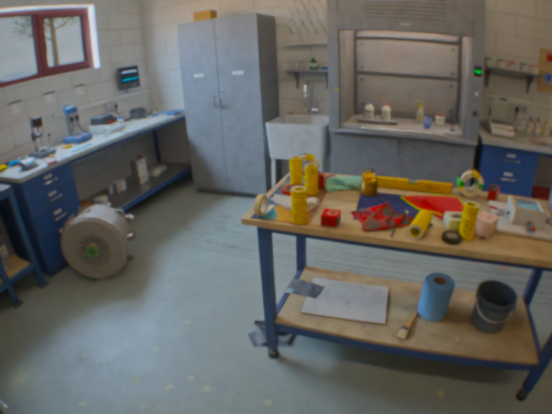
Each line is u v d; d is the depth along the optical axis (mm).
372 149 2814
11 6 2188
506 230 1190
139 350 1872
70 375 1658
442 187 1559
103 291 2384
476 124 2341
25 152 2723
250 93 3248
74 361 1757
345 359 1780
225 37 3079
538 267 1085
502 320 1412
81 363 1748
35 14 2521
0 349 1768
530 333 1405
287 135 3146
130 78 3728
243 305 2236
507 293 1492
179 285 2449
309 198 1545
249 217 1433
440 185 1558
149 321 2103
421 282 2331
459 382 1535
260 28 2994
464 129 2412
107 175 3786
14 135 2578
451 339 1468
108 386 1616
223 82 3296
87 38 3179
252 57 3079
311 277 2003
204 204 3720
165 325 2072
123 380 1663
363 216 1383
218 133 3567
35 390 1525
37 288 2396
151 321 2103
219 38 3104
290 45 3346
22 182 2151
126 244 2447
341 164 2974
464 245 1149
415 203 1471
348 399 1541
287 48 3372
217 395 1599
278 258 2723
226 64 3201
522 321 1489
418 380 1592
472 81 2219
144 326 2060
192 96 3489
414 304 1723
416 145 2656
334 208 1474
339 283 1920
